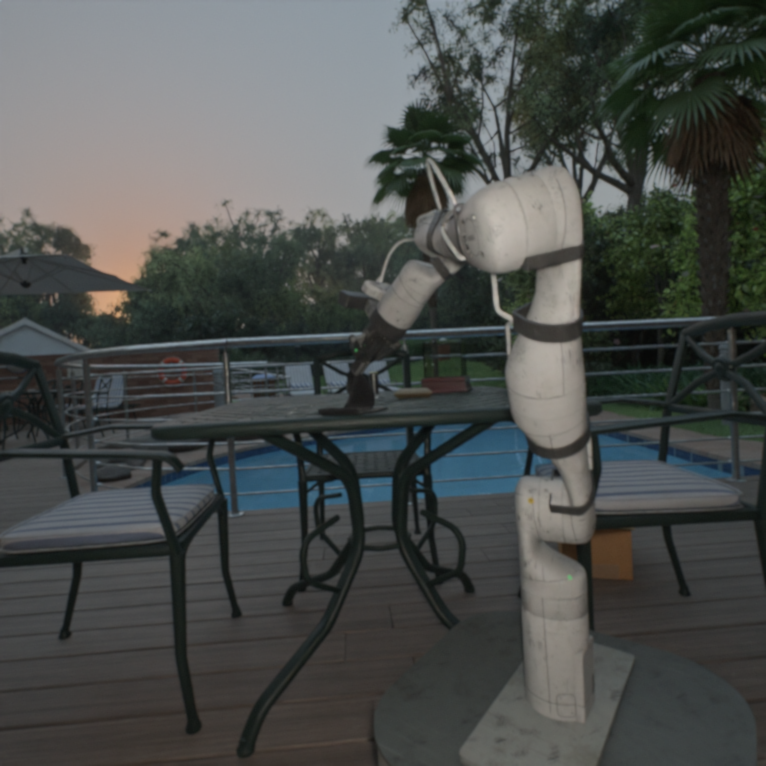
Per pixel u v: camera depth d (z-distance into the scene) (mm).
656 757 608
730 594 1591
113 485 3922
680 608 1518
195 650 1421
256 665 1333
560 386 545
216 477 1572
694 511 1169
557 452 589
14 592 1883
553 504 649
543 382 546
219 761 1008
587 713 668
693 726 655
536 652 680
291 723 1106
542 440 590
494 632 908
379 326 882
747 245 7994
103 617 1649
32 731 1122
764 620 1427
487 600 1632
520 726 658
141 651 1430
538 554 684
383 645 1398
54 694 1251
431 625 1500
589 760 597
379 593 1723
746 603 1528
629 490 1208
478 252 493
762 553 1150
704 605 1529
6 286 8241
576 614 662
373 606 1636
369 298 939
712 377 1393
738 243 7908
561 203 455
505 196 458
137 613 1665
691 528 2205
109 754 1041
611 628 1426
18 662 1405
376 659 1332
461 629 924
